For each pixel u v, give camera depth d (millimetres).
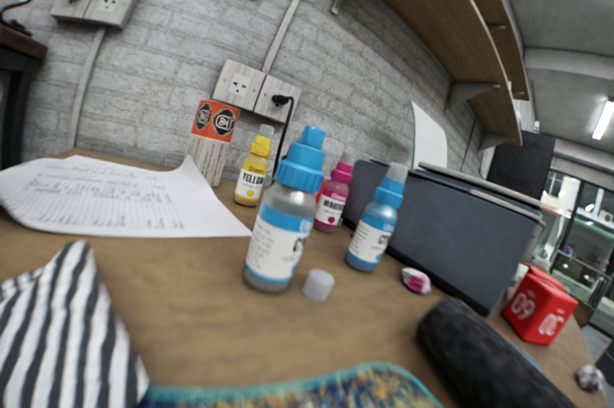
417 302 182
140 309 84
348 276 202
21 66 123
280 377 79
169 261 132
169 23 284
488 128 948
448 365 87
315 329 120
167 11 271
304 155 128
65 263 57
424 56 610
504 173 1174
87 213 130
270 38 387
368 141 605
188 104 362
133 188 216
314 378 83
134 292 92
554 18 728
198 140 310
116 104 292
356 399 72
